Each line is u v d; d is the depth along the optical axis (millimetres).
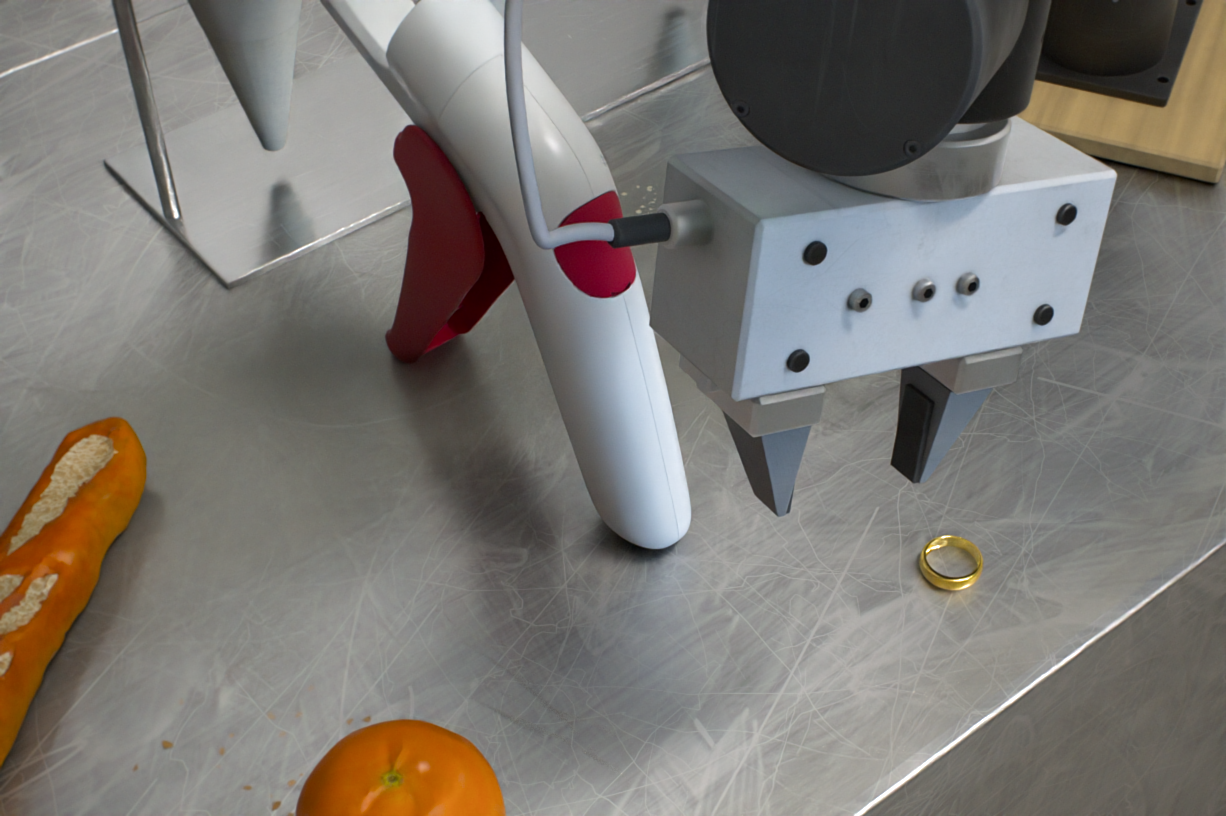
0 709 604
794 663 648
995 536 690
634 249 804
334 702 635
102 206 820
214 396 737
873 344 481
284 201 818
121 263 794
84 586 650
